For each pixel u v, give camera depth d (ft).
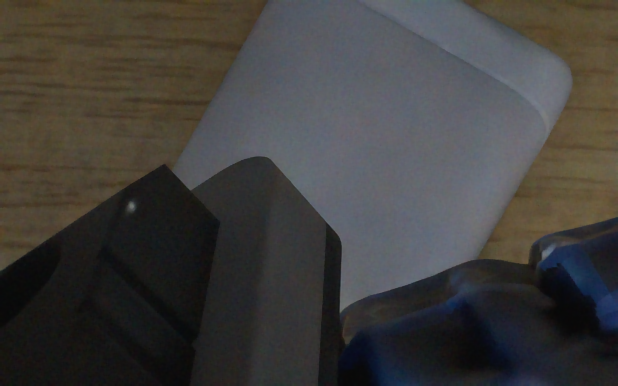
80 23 0.689
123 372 0.164
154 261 0.187
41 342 0.166
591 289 0.199
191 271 0.196
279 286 0.192
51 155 0.693
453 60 0.481
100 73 0.689
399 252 0.483
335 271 0.215
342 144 0.485
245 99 0.491
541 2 0.664
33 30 0.692
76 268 0.179
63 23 0.690
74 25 0.690
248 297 0.186
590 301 0.198
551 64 0.482
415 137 0.482
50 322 0.169
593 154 0.664
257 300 0.183
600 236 0.208
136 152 0.688
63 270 0.182
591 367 0.194
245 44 0.508
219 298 0.192
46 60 0.692
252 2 0.679
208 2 0.682
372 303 0.234
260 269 0.190
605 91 0.662
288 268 0.198
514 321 0.203
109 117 0.689
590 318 0.198
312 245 0.212
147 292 0.182
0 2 0.694
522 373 0.194
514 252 0.669
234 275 0.195
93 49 0.689
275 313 0.185
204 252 0.204
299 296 0.196
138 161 0.688
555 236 0.221
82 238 0.187
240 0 0.680
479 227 0.493
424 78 0.482
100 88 0.689
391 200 0.483
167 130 0.686
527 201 0.668
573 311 0.203
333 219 0.485
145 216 0.192
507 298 0.209
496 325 0.203
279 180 0.215
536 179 0.667
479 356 0.204
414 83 0.482
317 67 0.485
